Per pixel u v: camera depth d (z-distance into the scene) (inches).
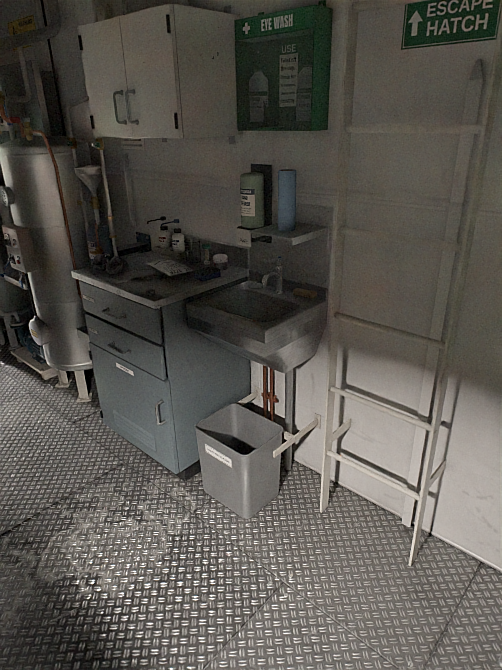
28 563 69.80
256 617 61.59
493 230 52.92
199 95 64.38
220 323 67.47
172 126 64.09
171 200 88.73
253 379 89.63
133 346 76.57
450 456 66.14
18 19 103.54
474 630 59.45
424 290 60.73
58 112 105.00
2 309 130.32
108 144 96.34
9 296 130.01
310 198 67.83
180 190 86.10
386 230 61.57
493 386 58.74
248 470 71.84
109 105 71.81
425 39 51.23
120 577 67.35
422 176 56.23
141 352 75.46
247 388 89.58
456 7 48.37
